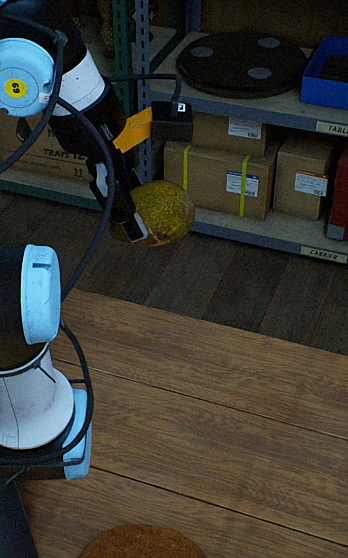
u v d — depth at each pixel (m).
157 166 2.884
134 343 1.173
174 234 0.918
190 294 2.500
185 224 0.919
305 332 2.369
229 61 2.436
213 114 2.503
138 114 0.862
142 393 1.098
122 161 0.862
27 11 0.710
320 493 0.974
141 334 1.188
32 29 0.691
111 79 0.874
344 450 1.024
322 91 2.292
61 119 0.812
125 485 0.983
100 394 1.097
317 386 1.108
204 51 2.481
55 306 0.637
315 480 0.989
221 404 1.084
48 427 0.759
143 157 2.550
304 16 2.583
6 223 2.789
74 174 2.789
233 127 2.508
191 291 2.511
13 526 0.928
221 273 2.579
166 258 2.639
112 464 1.007
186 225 0.921
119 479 0.990
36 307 0.602
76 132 0.819
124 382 1.114
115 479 0.990
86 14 2.852
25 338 0.618
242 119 2.482
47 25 0.710
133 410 1.075
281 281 2.548
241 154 2.555
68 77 0.787
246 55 2.468
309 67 2.355
